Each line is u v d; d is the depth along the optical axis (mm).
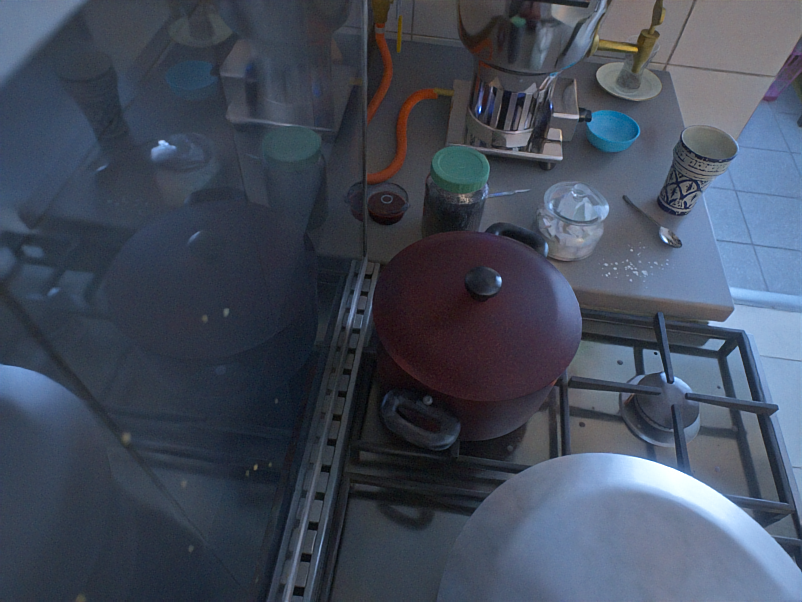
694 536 442
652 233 863
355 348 715
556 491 462
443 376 560
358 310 754
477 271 588
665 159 972
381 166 925
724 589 419
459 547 441
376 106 1001
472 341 575
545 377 570
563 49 771
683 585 417
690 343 806
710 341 809
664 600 409
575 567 422
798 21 1044
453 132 933
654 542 436
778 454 674
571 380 708
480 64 856
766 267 2067
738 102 1180
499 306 598
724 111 1200
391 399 571
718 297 794
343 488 624
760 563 435
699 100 1188
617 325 818
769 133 2562
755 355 791
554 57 779
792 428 1682
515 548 432
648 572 421
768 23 1054
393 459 682
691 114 1215
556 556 427
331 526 632
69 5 125
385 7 1009
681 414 704
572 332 602
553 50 768
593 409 735
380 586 599
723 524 453
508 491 468
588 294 797
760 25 1058
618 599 408
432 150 956
